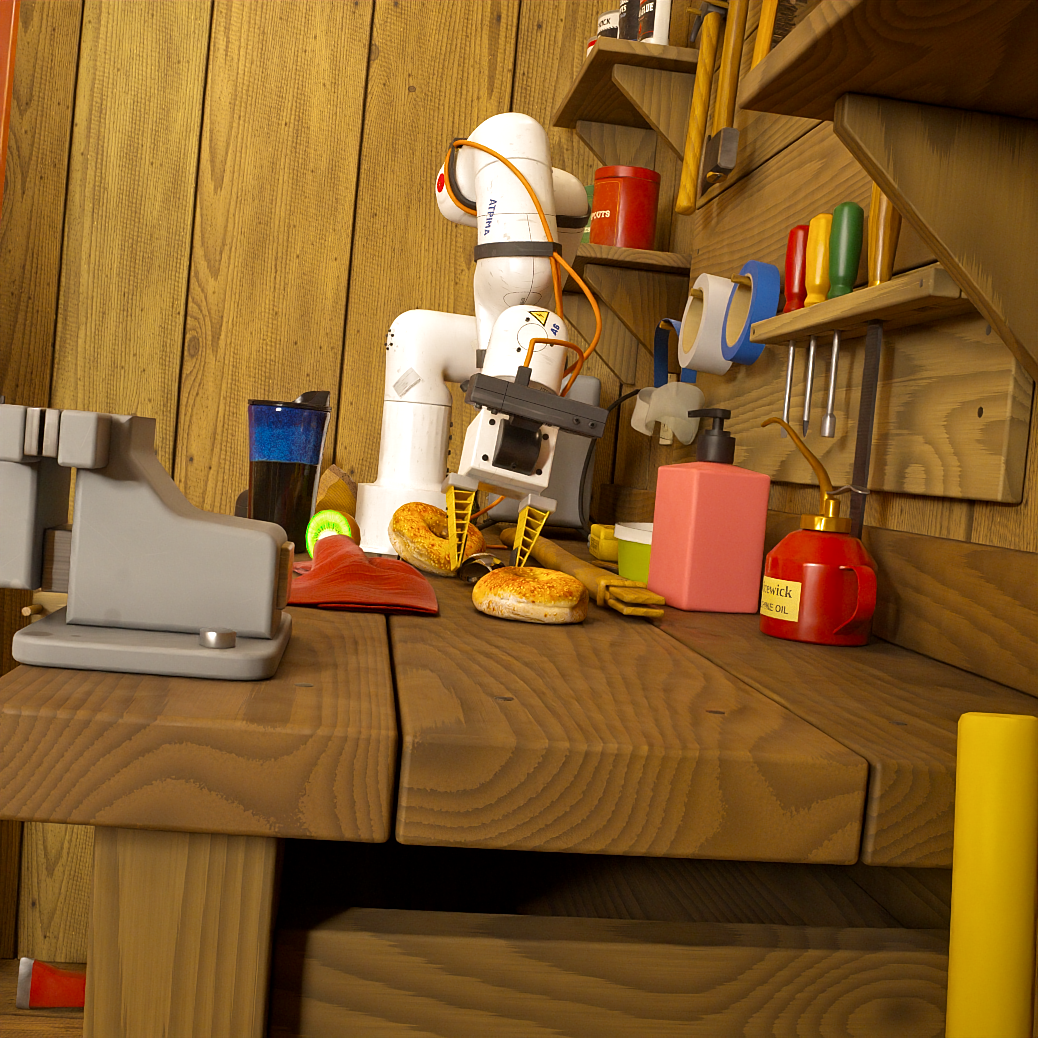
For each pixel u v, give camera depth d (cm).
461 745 53.7
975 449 90.6
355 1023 61.8
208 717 52.8
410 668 69.2
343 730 53.3
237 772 52.7
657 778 54.9
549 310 128.5
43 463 64.4
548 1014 62.9
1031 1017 43.1
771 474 136.5
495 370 117.6
